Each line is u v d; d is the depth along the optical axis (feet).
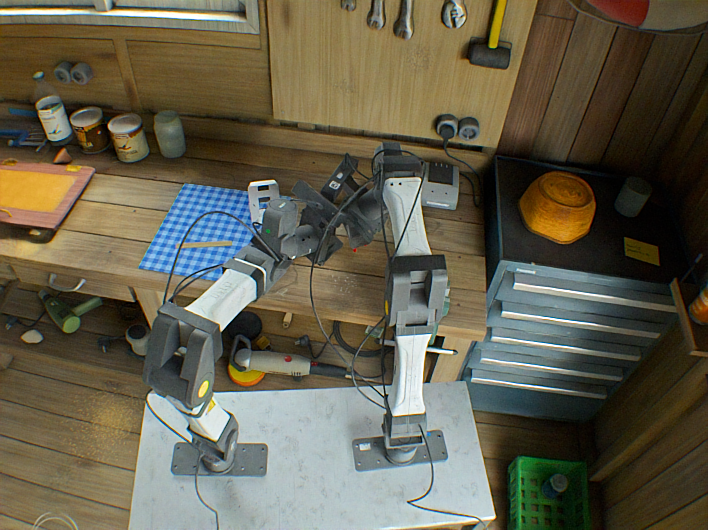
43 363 6.809
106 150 5.369
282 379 6.105
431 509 3.334
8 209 4.557
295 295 4.233
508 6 4.082
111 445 6.139
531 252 4.407
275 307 4.262
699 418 4.222
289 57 4.741
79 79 5.160
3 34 4.923
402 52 4.546
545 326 4.861
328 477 3.464
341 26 4.445
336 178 3.470
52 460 5.935
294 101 5.094
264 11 4.478
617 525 5.270
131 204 4.838
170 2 4.691
